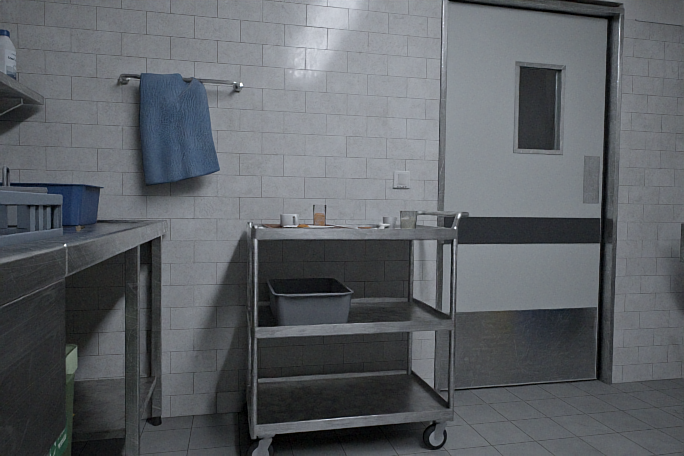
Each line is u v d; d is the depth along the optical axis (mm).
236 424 2193
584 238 2754
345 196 2395
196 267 2256
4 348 612
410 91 2446
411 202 2470
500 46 2602
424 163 2477
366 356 2451
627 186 2744
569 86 2702
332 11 2345
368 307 2273
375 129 2415
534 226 2682
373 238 1864
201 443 2014
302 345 2378
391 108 2428
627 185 2744
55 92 2100
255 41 2273
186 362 2263
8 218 1436
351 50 2373
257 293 1782
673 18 2766
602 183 2771
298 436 2086
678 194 2821
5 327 614
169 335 2242
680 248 2567
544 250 2708
